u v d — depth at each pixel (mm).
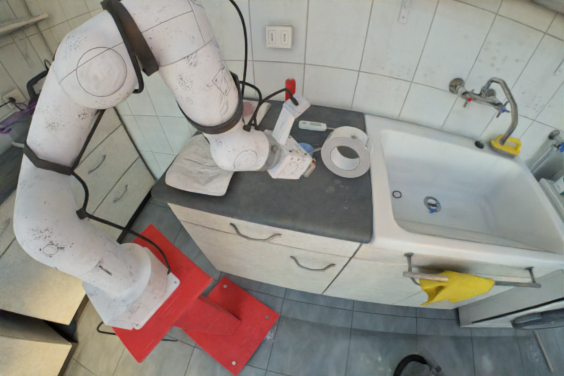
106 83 141
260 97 332
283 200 526
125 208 1292
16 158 656
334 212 502
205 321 612
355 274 724
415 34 534
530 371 692
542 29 361
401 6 485
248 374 881
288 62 728
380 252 557
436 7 452
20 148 709
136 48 146
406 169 837
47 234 159
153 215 1520
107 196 1126
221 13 622
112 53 132
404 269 615
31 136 189
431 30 507
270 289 1189
